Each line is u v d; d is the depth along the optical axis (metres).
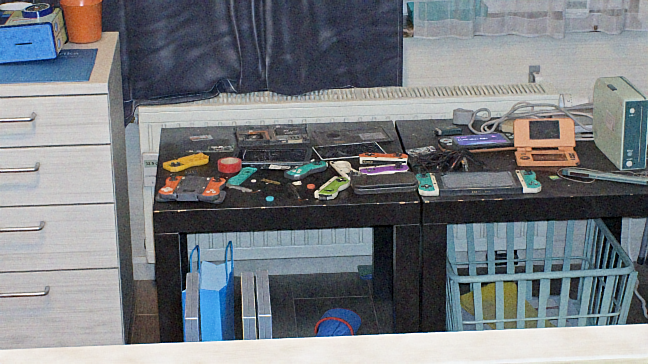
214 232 3.904
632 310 3.865
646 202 3.344
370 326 3.802
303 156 3.564
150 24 3.754
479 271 4.101
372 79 3.904
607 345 1.283
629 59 3.975
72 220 3.369
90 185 3.345
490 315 3.753
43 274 3.407
